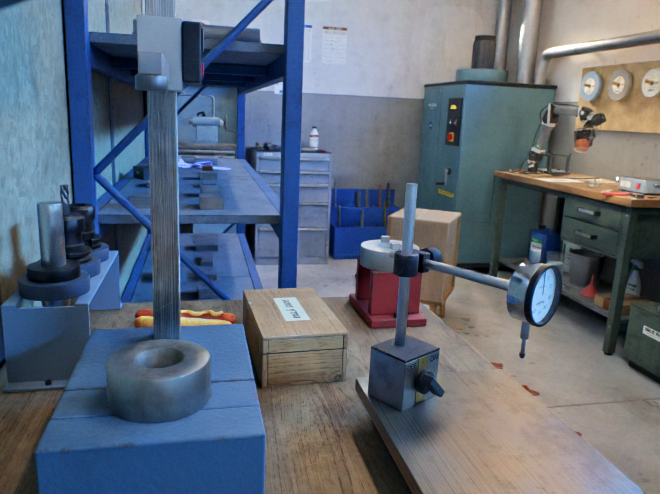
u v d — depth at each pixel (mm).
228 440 472
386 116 5040
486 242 4537
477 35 4624
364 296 1062
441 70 5051
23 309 698
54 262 732
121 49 1367
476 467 509
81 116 1215
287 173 1337
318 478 559
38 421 637
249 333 843
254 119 4805
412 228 595
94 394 530
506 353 3034
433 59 5013
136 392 479
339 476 563
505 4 4834
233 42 1295
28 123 936
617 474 507
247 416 504
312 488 543
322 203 4537
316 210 4563
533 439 558
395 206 5145
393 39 4899
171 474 468
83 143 1228
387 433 560
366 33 4839
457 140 4335
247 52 1316
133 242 2384
